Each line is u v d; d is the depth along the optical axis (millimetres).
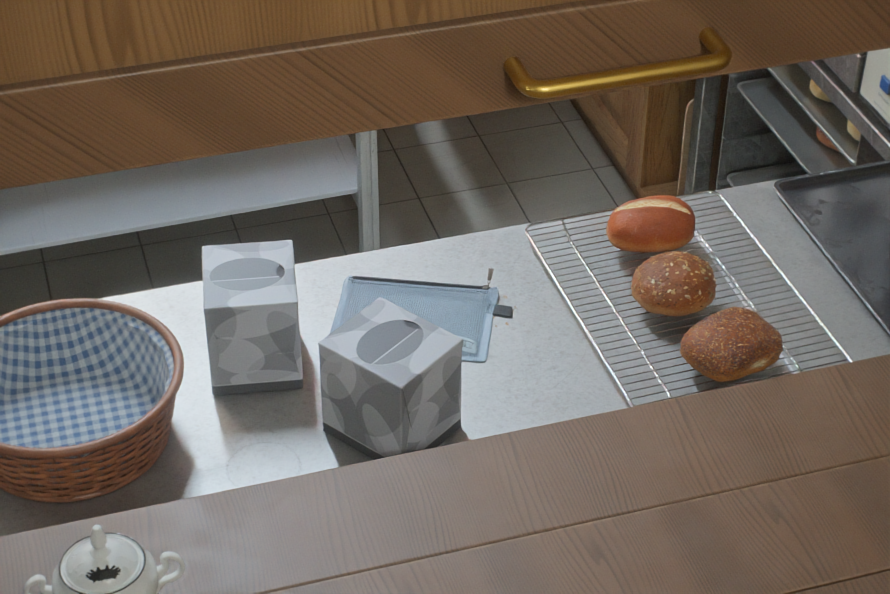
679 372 1981
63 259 3630
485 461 1773
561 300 2114
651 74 1135
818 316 2092
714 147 3313
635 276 2068
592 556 1669
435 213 3770
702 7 1167
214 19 1074
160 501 1838
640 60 1178
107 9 1048
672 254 2077
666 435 1805
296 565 1657
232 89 1097
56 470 1791
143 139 1099
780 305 2109
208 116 1103
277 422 1937
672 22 1167
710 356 1950
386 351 1838
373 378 1815
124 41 1064
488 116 4084
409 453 1782
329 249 3664
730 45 1193
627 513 1717
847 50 1226
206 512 1713
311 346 2042
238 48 1090
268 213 3766
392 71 1124
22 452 1761
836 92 2651
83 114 1076
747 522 1706
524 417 1946
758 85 3123
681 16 1166
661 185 3614
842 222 2240
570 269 2164
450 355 1847
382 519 1706
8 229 3321
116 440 1779
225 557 1665
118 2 1048
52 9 1038
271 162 3509
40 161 1086
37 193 3417
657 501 1728
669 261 2058
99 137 1089
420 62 1126
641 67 1135
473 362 2021
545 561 1663
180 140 1107
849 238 2213
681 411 1835
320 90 1116
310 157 3524
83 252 3651
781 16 1191
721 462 1773
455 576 1647
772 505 1725
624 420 1823
